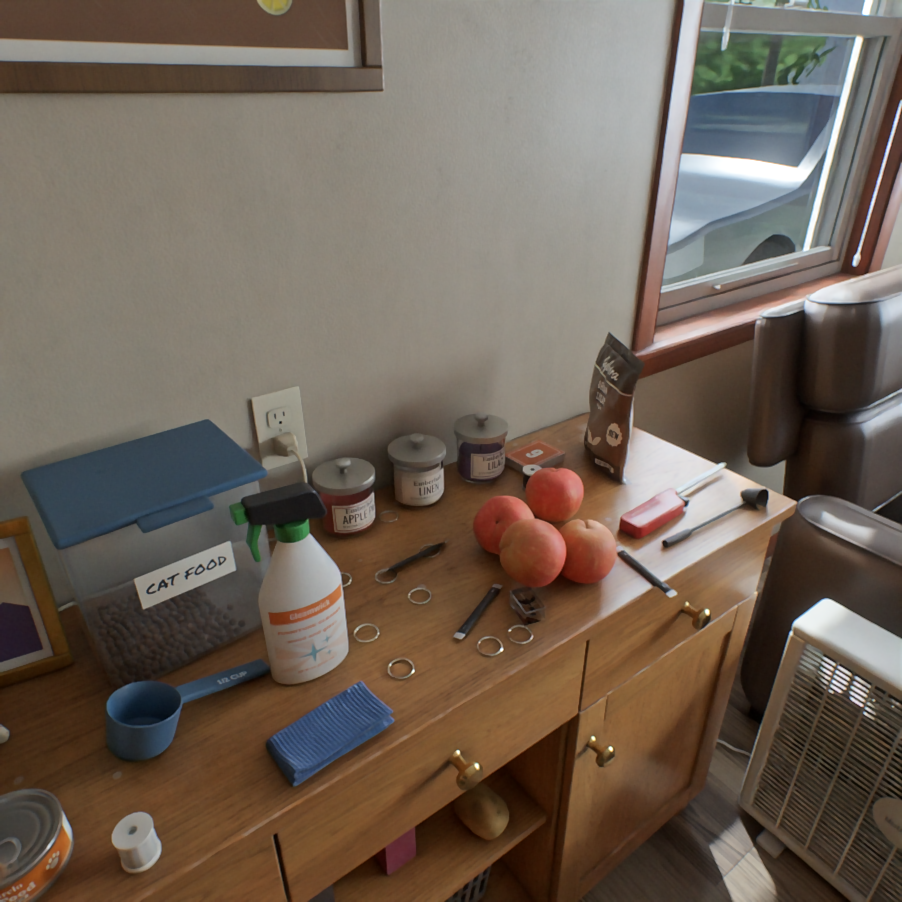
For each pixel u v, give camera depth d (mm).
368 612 827
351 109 825
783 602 1402
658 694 1066
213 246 791
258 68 730
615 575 886
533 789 1062
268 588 669
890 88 1650
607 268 1210
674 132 1159
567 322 1203
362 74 799
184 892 589
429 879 966
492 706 772
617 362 1034
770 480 1988
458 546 943
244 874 627
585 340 1251
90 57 649
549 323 1176
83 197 696
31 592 721
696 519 998
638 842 1268
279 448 926
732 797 1464
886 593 1218
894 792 1160
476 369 1116
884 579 1218
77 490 682
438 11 842
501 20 897
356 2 772
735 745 1578
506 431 1065
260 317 859
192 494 675
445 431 1129
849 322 1283
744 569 1057
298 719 674
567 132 1036
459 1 853
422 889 954
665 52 1091
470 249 1013
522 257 1080
